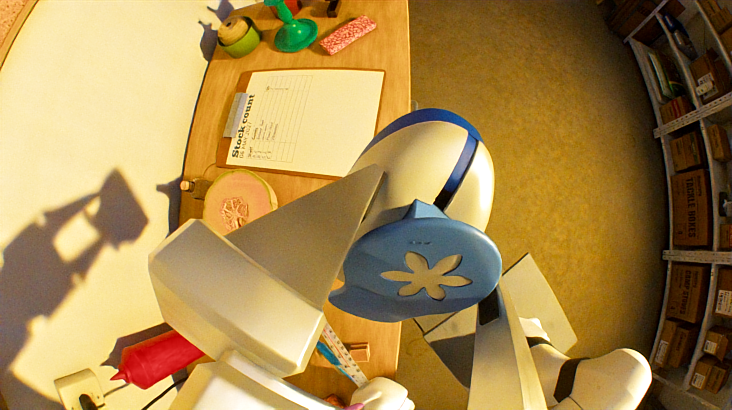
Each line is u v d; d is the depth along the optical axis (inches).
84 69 7.49
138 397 11.19
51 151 6.57
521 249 45.84
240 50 17.68
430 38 51.73
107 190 11.31
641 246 40.62
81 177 9.09
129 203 13.35
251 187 14.18
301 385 15.78
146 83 13.14
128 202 13.25
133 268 13.59
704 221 23.69
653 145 41.30
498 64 49.21
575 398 8.47
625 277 40.92
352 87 16.84
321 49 17.65
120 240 12.53
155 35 12.40
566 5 47.51
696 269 25.11
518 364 2.45
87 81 8.04
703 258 22.81
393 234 2.95
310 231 1.99
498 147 48.00
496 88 48.90
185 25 15.11
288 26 16.33
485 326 3.37
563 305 43.31
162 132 15.91
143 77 12.68
